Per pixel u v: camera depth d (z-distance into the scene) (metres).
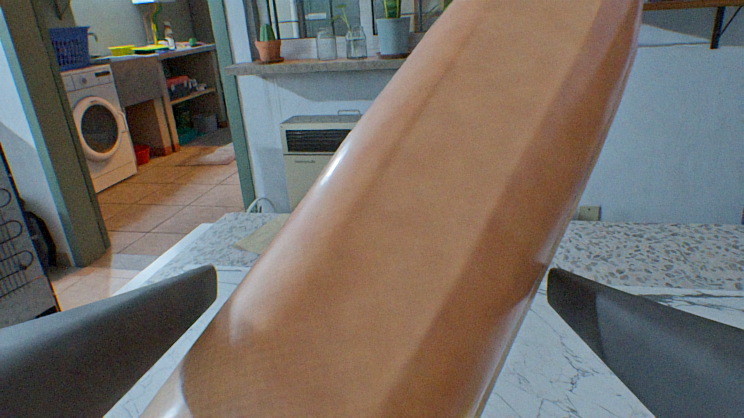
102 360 0.066
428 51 0.114
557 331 0.586
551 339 0.573
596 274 0.703
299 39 1.853
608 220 1.797
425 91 0.104
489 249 0.090
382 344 0.081
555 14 0.114
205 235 0.916
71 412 0.059
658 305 0.076
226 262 0.810
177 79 4.538
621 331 0.076
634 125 1.653
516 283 0.094
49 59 2.256
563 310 0.100
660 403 0.065
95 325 0.066
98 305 0.074
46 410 0.055
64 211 2.339
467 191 0.094
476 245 0.089
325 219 0.093
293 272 0.087
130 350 0.073
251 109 1.933
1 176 1.470
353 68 1.643
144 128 4.301
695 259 0.723
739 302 0.614
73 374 0.059
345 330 0.082
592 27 0.113
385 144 0.099
